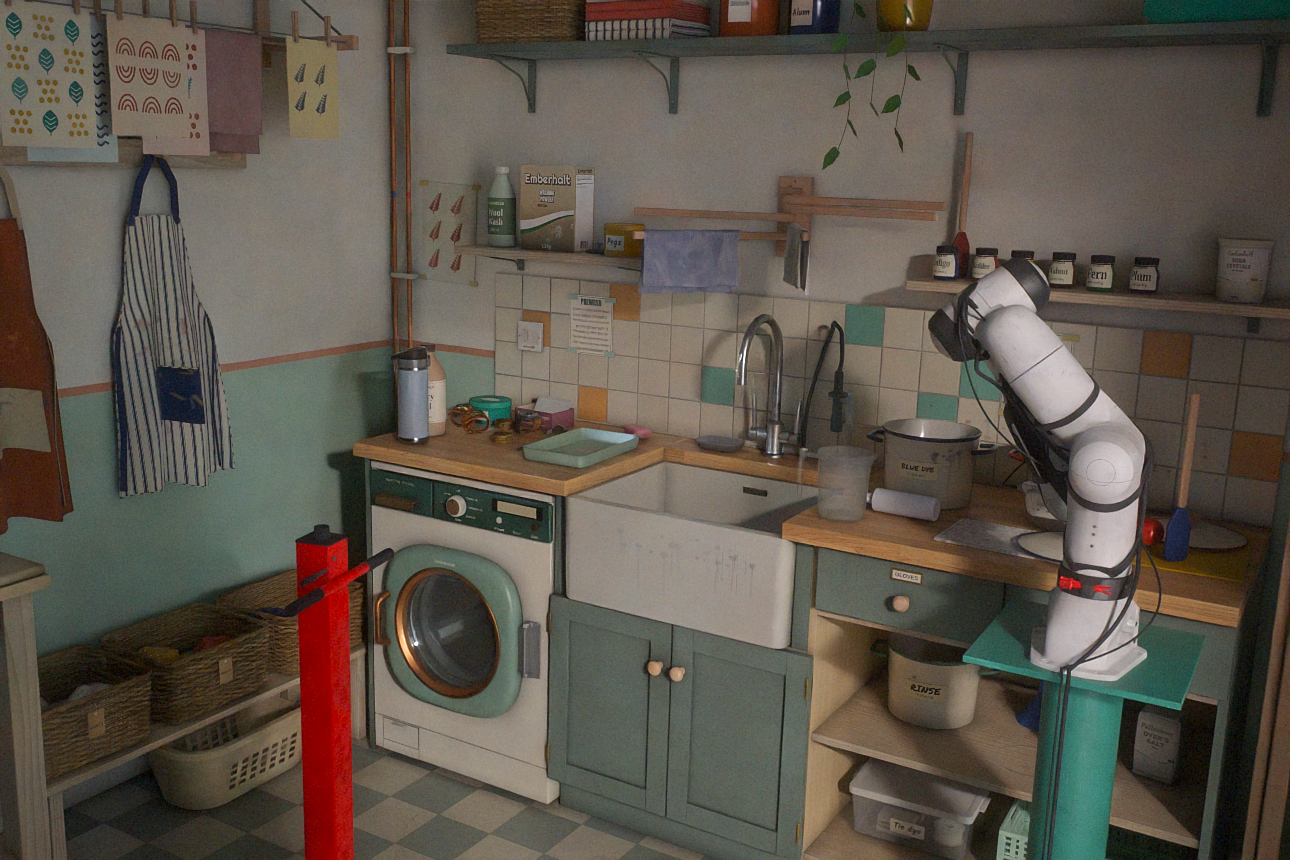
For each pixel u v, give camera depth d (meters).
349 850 2.272
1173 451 2.824
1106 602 2.056
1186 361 2.779
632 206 3.468
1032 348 2.050
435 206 3.829
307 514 3.777
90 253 3.037
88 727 2.799
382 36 3.782
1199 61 2.677
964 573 2.488
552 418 3.501
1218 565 2.459
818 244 3.198
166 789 3.190
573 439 3.373
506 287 3.729
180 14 3.166
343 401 3.845
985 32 2.674
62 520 2.967
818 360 3.240
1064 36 2.592
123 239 3.110
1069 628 2.038
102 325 3.091
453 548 3.241
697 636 2.874
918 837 2.856
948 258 2.888
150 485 3.184
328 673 2.157
